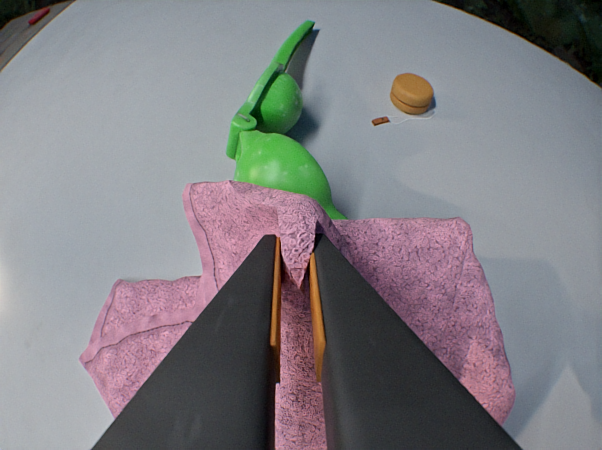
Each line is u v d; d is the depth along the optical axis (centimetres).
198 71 27.1
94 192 21.7
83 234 20.2
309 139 23.3
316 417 10.2
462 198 21.2
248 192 10.9
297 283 8.5
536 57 30.9
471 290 13.3
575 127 25.4
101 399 15.3
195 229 14.9
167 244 19.9
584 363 15.3
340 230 14.3
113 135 24.1
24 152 24.2
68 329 17.2
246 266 8.0
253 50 28.3
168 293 16.8
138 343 14.9
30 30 54.9
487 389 12.0
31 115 26.7
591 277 18.2
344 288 7.2
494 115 25.0
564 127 25.2
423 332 13.9
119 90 26.8
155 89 26.4
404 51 28.5
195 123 24.2
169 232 20.2
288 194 10.0
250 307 6.6
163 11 34.0
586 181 22.2
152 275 19.0
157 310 16.5
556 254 19.2
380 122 23.7
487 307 13.0
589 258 18.9
